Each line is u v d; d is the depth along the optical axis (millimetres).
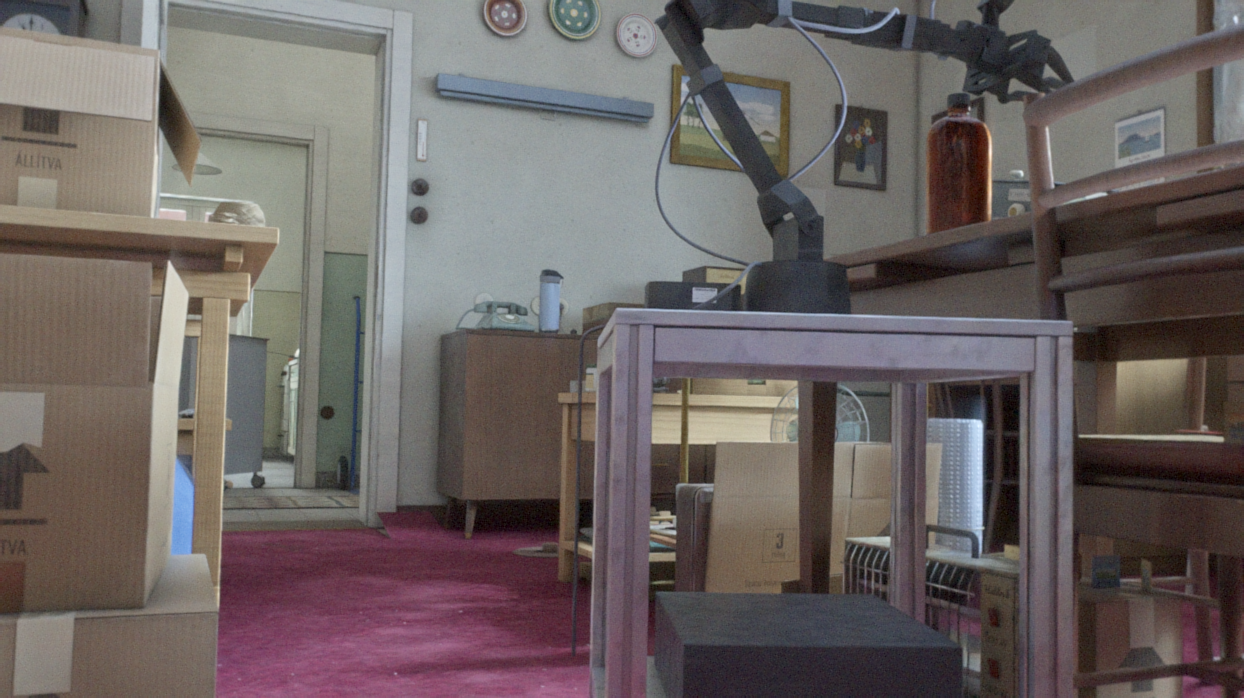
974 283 1498
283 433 9215
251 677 1943
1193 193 1101
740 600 1421
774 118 5134
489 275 4579
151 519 1101
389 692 1863
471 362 4049
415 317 4452
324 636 2300
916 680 1161
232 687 1872
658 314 1089
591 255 4758
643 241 4856
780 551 2206
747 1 1293
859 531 2269
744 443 2160
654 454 4317
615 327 1087
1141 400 3552
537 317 4652
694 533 2212
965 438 2397
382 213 4419
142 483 1083
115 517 1072
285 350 9636
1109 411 2102
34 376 1054
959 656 1165
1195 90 3938
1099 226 1280
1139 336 2022
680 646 1177
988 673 1505
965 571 1556
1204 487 1097
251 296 9680
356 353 6214
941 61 5303
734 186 5044
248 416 6126
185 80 6117
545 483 4140
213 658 1077
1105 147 4319
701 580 2180
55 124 1513
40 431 1052
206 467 1626
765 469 2180
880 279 1624
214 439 1639
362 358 6429
